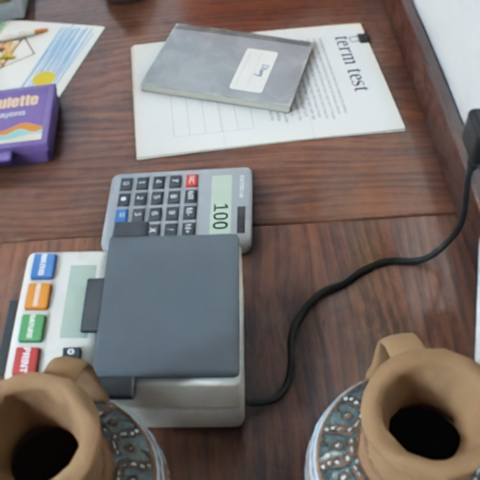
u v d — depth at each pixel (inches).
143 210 27.91
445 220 28.02
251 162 30.28
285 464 21.99
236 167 30.12
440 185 29.20
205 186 28.56
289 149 30.71
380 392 15.08
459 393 15.67
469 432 15.29
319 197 28.95
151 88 33.06
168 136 31.31
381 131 31.24
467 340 24.57
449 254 26.97
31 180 30.05
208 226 27.25
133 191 28.72
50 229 28.30
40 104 31.37
